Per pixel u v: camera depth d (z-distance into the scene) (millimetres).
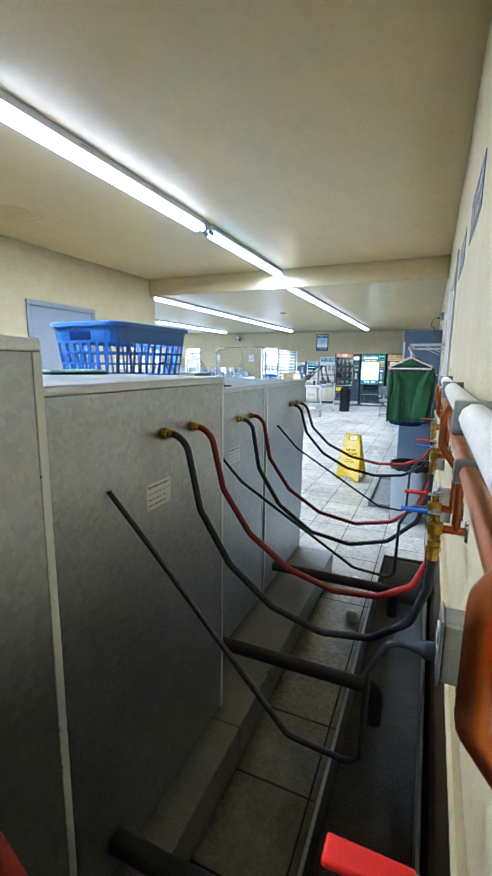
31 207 3490
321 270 5461
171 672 1286
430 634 2032
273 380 2695
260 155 2579
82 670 932
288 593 2483
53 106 2104
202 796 1319
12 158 2649
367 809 1394
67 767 797
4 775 673
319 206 3403
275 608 1109
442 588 1238
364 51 1713
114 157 2622
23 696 694
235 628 2109
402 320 12074
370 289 7141
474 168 1756
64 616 871
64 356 1899
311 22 1570
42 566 708
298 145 2456
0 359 610
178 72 1848
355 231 4034
